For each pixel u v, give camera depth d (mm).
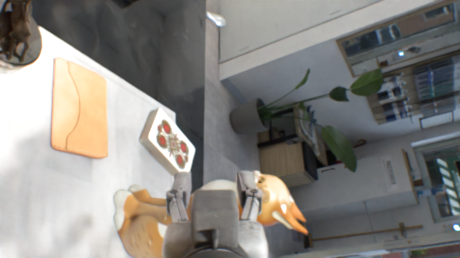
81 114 376
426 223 3530
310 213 3833
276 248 3271
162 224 360
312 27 2861
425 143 3942
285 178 3323
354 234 3761
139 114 469
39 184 319
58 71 367
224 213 174
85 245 344
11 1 313
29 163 316
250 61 3059
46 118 344
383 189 3422
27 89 333
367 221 3837
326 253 3014
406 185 3327
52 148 339
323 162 3795
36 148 326
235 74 3091
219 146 2837
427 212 3567
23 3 298
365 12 2660
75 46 403
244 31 3259
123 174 415
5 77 316
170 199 256
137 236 368
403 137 4009
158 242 360
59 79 365
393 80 3071
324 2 2913
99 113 399
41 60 356
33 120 331
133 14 517
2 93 310
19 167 307
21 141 315
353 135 4020
